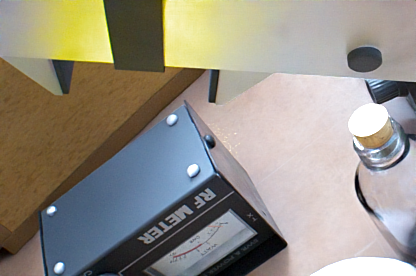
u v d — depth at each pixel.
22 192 0.388
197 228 0.285
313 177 0.345
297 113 0.389
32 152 0.385
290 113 0.391
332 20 0.092
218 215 0.288
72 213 0.288
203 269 0.309
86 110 0.405
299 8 0.089
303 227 0.323
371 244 0.299
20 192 0.387
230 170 0.303
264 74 0.141
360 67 0.102
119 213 0.274
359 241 0.303
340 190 0.331
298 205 0.335
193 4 0.085
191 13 0.087
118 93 0.418
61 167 0.405
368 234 0.304
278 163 0.364
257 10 0.088
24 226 0.397
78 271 0.257
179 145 0.293
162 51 0.093
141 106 0.436
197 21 0.089
